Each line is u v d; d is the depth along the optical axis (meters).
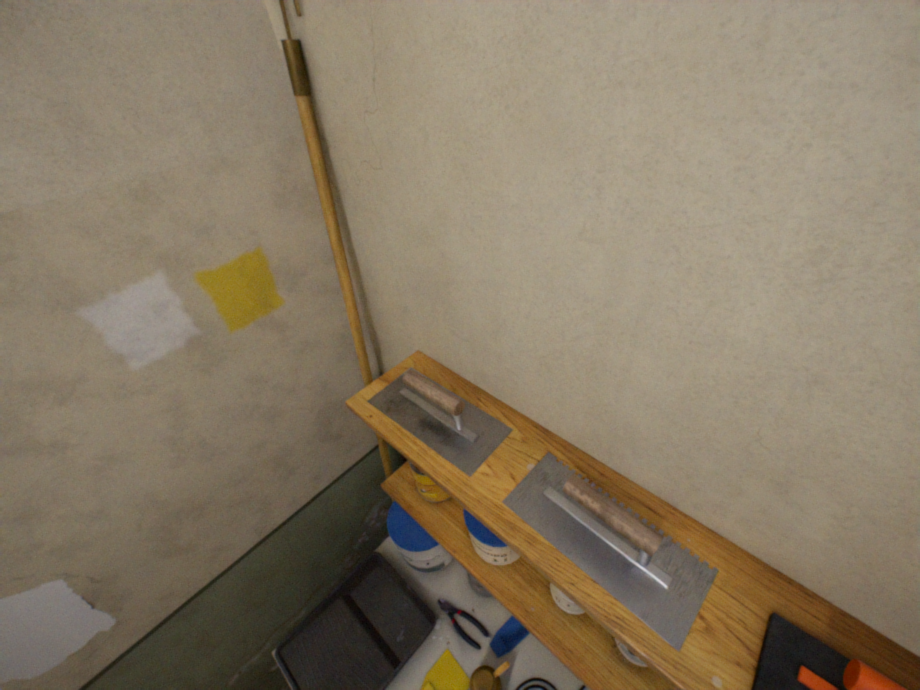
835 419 0.363
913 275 0.277
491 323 0.647
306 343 0.911
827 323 0.327
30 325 0.559
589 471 0.631
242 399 0.849
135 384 0.687
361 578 1.175
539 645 1.035
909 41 0.227
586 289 0.478
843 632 0.455
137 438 0.726
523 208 0.478
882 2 0.226
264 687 1.356
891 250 0.278
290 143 0.711
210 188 0.650
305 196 0.770
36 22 0.458
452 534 0.890
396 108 0.533
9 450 0.598
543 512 0.585
